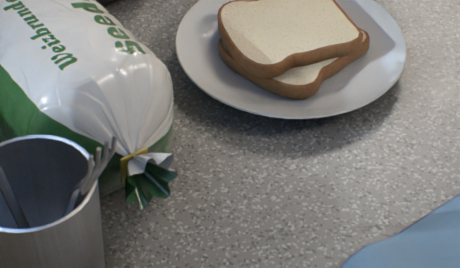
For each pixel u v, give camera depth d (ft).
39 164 1.918
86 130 1.947
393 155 2.328
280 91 2.434
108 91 1.951
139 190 2.016
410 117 2.440
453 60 2.631
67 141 1.857
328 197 2.215
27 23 2.067
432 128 2.408
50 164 1.918
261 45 2.488
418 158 2.321
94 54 1.977
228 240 2.108
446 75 2.578
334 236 2.121
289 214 2.171
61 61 1.958
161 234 2.120
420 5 2.841
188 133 2.384
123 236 2.114
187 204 2.193
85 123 1.939
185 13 2.796
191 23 2.659
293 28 2.547
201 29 2.656
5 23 2.079
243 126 2.407
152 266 2.048
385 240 2.074
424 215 2.173
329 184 2.248
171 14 2.791
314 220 2.158
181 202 2.197
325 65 2.476
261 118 2.431
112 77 1.958
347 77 2.535
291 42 2.494
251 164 2.299
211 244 2.099
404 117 2.440
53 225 1.687
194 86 2.530
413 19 2.783
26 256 1.728
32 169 1.924
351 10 2.739
